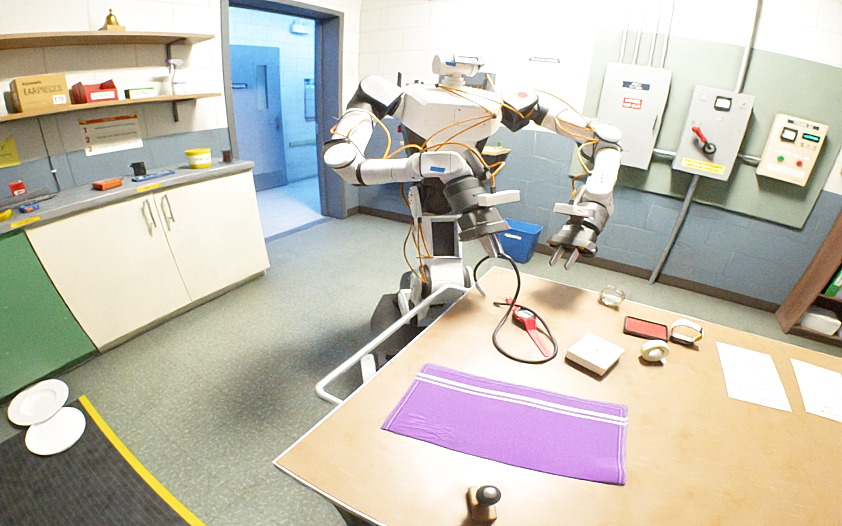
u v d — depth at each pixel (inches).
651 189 82.50
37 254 39.15
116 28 40.31
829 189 59.29
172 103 61.41
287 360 59.81
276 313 72.74
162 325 65.05
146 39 46.51
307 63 155.80
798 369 23.65
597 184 32.45
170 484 34.45
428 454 17.97
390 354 50.75
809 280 67.27
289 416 48.36
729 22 52.62
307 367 58.65
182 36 49.14
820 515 11.46
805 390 21.19
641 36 63.60
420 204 44.04
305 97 164.96
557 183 95.01
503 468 17.17
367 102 33.64
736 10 50.23
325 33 90.60
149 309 59.93
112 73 48.01
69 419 39.41
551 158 92.05
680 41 60.10
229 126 75.79
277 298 78.11
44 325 42.26
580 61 74.30
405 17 86.55
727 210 75.52
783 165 60.62
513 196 27.74
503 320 29.91
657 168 79.06
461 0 77.29
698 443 17.93
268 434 44.79
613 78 69.26
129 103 48.29
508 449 18.30
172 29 52.63
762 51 52.19
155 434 41.23
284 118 161.26
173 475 35.79
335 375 24.00
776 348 26.71
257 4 67.50
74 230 43.42
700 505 13.87
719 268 83.37
